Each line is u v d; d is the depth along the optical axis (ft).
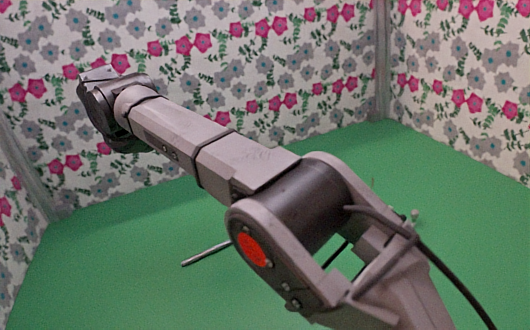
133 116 0.981
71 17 2.364
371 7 3.163
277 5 2.866
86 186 3.053
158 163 3.198
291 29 3.012
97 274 2.227
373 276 0.515
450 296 1.603
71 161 2.893
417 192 2.430
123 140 1.203
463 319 1.473
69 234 2.743
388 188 2.542
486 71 2.284
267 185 0.663
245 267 2.066
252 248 0.622
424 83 3.001
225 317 1.756
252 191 0.635
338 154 3.179
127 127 1.065
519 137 2.178
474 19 2.222
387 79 3.483
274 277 0.616
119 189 3.185
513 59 2.027
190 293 1.949
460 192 2.330
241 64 3.014
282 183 0.648
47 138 2.723
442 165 2.687
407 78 3.217
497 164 2.452
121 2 2.444
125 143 1.357
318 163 0.696
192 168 0.810
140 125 0.950
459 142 2.799
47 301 2.047
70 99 2.648
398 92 3.434
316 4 2.974
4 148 2.510
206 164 0.743
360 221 0.706
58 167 2.874
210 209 2.719
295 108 3.420
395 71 3.366
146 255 2.333
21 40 2.301
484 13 2.119
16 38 2.280
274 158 0.713
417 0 2.709
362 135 3.460
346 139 3.442
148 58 2.719
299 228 0.585
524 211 2.013
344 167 0.692
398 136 3.295
